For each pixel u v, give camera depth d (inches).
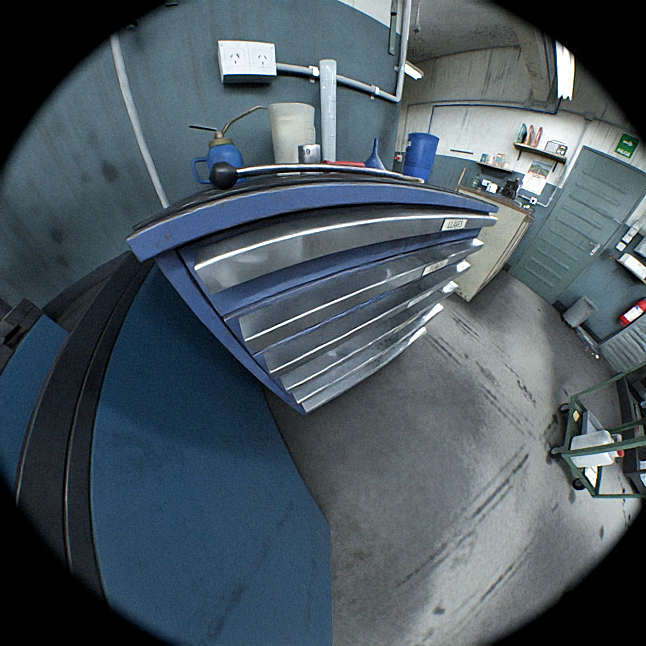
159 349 7.67
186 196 11.49
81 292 6.43
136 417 4.17
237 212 3.15
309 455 25.08
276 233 3.85
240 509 6.24
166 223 2.38
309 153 5.56
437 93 44.52
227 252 3.25
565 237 37.45
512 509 13.04
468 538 12.17
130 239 2.06
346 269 7.91
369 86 9.59
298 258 4.38
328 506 19.21
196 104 6.05
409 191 5.15
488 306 51.49
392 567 11.38
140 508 2.09
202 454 6.81
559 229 38.67
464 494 17.80
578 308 37.50
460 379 33.65
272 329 5.83
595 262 27.94
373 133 15.21
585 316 34.70
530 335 41.49
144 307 7.35
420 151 9.92
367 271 8.24
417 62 35.38
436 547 12.51
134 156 6.12
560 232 38.78
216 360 16.10
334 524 17.14
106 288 4.54
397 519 17.02
